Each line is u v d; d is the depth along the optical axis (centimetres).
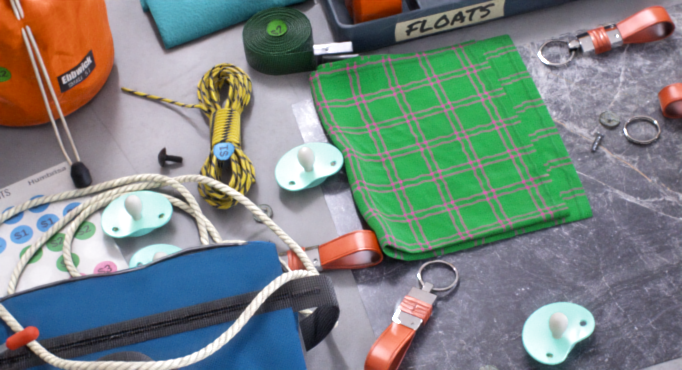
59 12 107.8
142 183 110.6
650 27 118.1
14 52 107.4
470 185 108.2
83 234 108.4
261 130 114.2
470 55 117.3
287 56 116.2
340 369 98.9
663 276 101.9
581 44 116.4
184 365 86.3
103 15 114.5
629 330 99.1
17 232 109.0
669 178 107.8
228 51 120.4
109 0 125.7
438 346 99.4
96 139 114.9
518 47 118.0
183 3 121.5
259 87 117.3
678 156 109.1
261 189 110.1
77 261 106.8
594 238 104.6
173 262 94.9
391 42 118.3
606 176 108.3
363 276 103.8
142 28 123.0
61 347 89.8
